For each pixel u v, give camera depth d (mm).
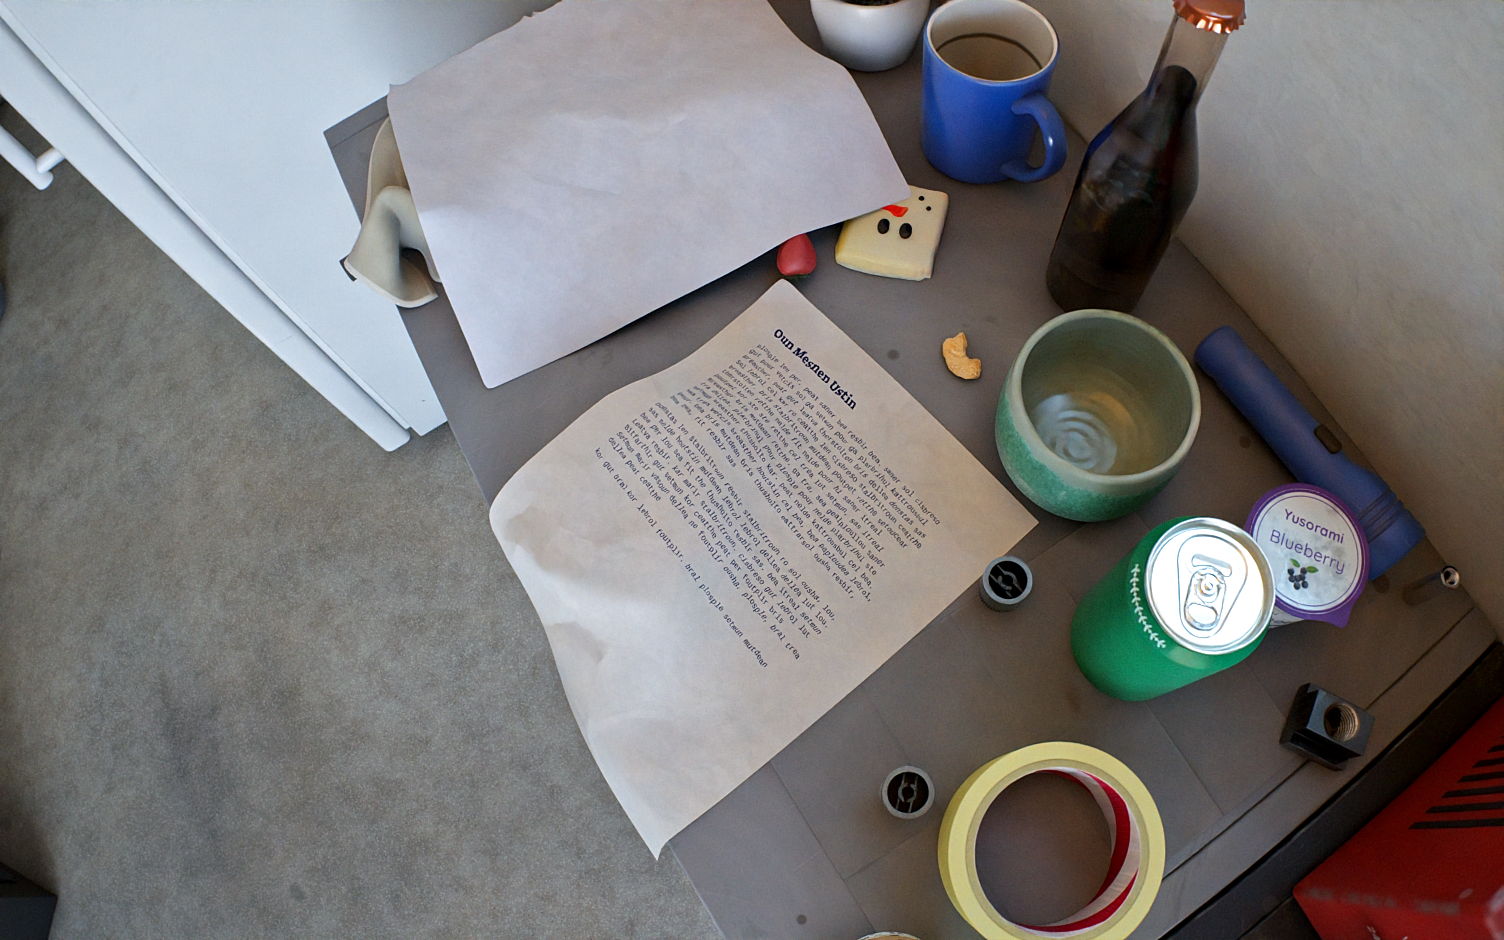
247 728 1369
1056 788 432
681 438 486
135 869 1286
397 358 1304
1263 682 441
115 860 1292
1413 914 289
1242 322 519
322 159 947
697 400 501
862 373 522
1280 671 443
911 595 473
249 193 921
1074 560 473
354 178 611
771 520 486
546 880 1260
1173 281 532
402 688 1380
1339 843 407
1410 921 293
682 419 491
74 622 1459
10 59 631
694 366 526
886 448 504
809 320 537
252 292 1039
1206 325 519
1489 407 382
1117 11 480
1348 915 341
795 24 632
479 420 529
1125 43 490
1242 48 412
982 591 458
